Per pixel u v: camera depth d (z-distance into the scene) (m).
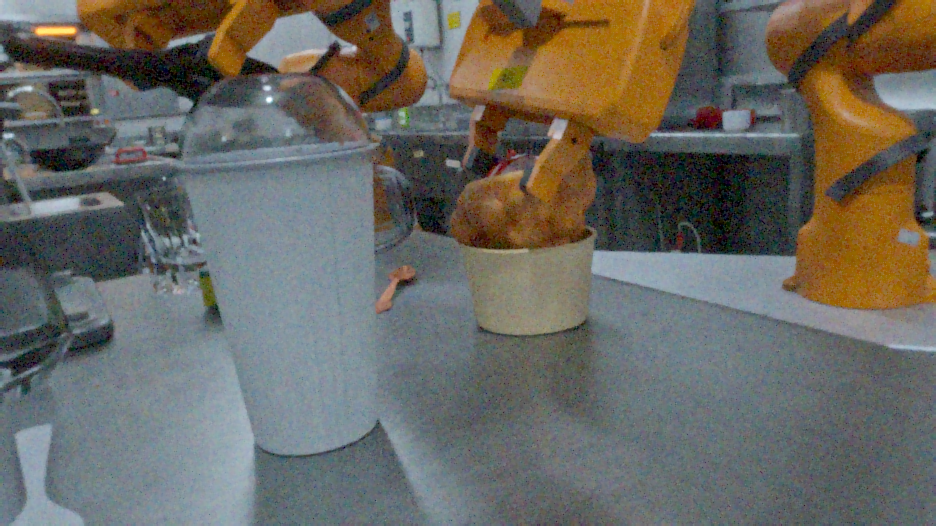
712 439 0.309
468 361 0.424
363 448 0.327
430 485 0.291
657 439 0.313
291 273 0.298
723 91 3.057
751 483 0.274
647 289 0.539
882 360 0.376
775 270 1.071
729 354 0.401
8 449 0.356
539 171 0.410
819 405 0.332
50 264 1.698
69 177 3.024
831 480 0.271
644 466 0.292
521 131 3.134
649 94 0.364
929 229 1.937
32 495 0.297
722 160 3.054
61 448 0.353
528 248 0.445
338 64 1.151
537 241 0.445
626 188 2.687
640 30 0.357
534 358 0.420
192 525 0.276
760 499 0.263
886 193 0.848
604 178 2.713
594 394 0.364
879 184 0.846
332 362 0.316
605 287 0.554
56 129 5.547
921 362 0.370
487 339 0.459
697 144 2.296
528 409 0.353
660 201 2.892
